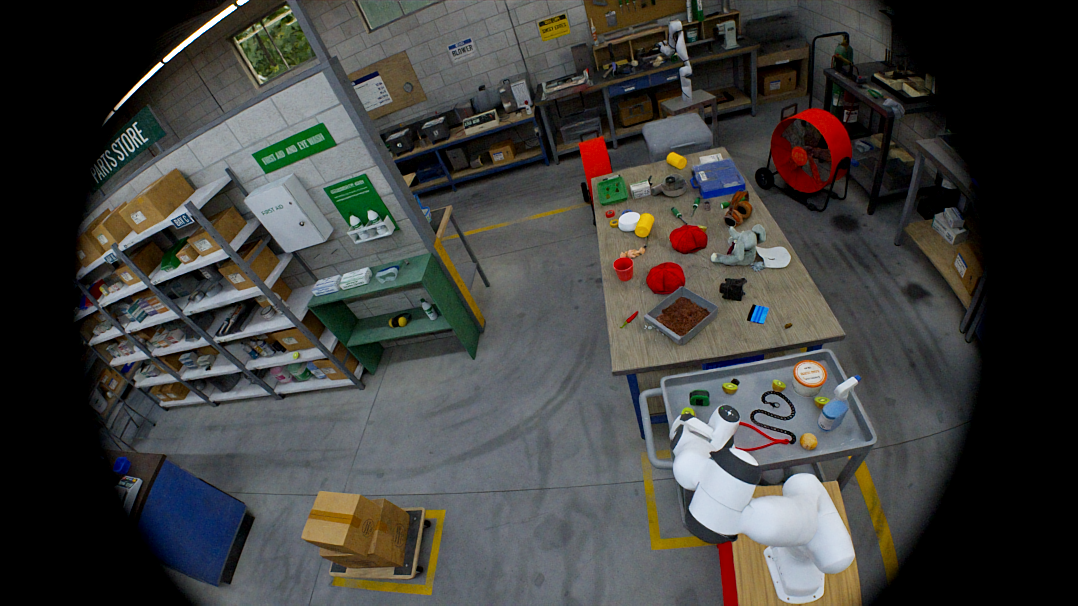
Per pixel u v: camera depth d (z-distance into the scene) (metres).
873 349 2.245
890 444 1.858
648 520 2.035
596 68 4.939
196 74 5.119
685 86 3.807
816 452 1.268
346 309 3.289
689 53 4.252
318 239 2.639
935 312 2.237
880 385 2.086
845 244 2.865
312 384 3.465
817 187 3.202
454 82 5.236
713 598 1.692
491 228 4.614
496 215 4.791
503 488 2.409
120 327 3.052
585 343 3.003
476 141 5.804
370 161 2.394
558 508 2.226
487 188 5.385
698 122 3.053
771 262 1.952
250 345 3.542
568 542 2.080
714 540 0.810
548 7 4.558
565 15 4.605
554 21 4.659
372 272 2.924
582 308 3.268
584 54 4.664
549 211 4.482
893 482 1.731
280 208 2.474
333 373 3.332
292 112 2.185
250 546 2.596
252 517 2.745
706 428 1.213
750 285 1.905
